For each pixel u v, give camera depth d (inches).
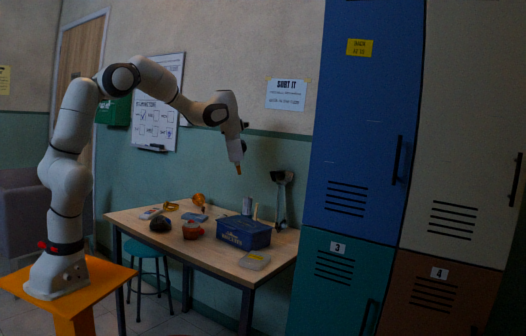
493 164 25.54
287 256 43.59
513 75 23.83
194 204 66.06
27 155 110.78
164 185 76.00
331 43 33.75
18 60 100.52
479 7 24.80
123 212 54.48
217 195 66.75
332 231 35.91
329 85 34.30
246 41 60.49
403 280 30.88
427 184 29.25
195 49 68.07
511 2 23.13
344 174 34.05
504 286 37.95
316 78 53.12
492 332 38.74
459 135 27.21
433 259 29.10
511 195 23.49
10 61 97.97
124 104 80.07
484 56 25.15
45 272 29.59
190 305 74.08
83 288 32.60
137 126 80.12
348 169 33.77
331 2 33.26
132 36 81.21
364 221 33.08
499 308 38.28
